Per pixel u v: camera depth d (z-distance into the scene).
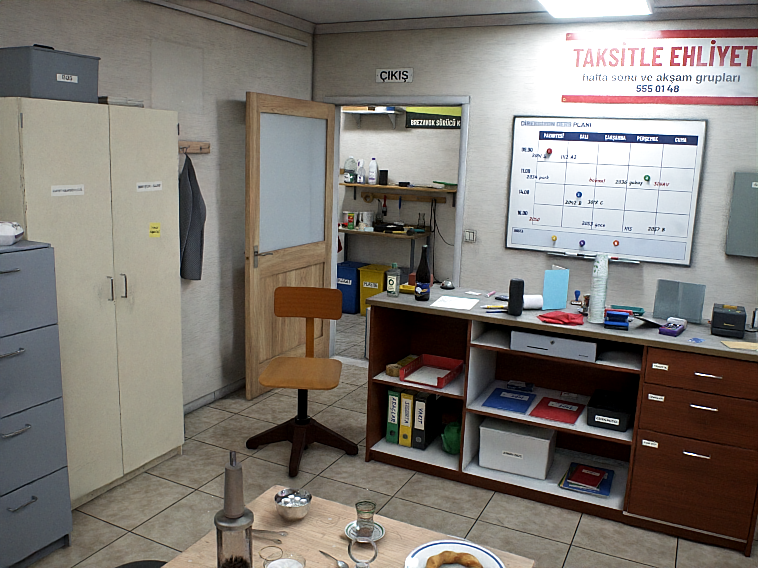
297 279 4.958
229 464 1.509
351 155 7.208
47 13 3.065
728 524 2.912
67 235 2.857
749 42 3.847
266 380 3.574
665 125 4.116
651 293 4.318
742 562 2.865
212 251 4.355
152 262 3.335
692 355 2.878
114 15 3.416
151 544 2.864
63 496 2.732
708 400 2.876
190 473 3.516
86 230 2.946
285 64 4.840
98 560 2.729
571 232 4.476
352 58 5.008
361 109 6.821
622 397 3.429
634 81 4.164
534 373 3.770
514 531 3.081
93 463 3.127
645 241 4.275
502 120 4.579
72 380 2.967
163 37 3.743
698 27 3.958
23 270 2.454
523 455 3.438
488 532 3.067
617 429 3.177
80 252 2.930
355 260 7.384
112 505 3.161
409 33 4.779
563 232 4.500
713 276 4.136
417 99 4.815
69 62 2.822
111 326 3.140
